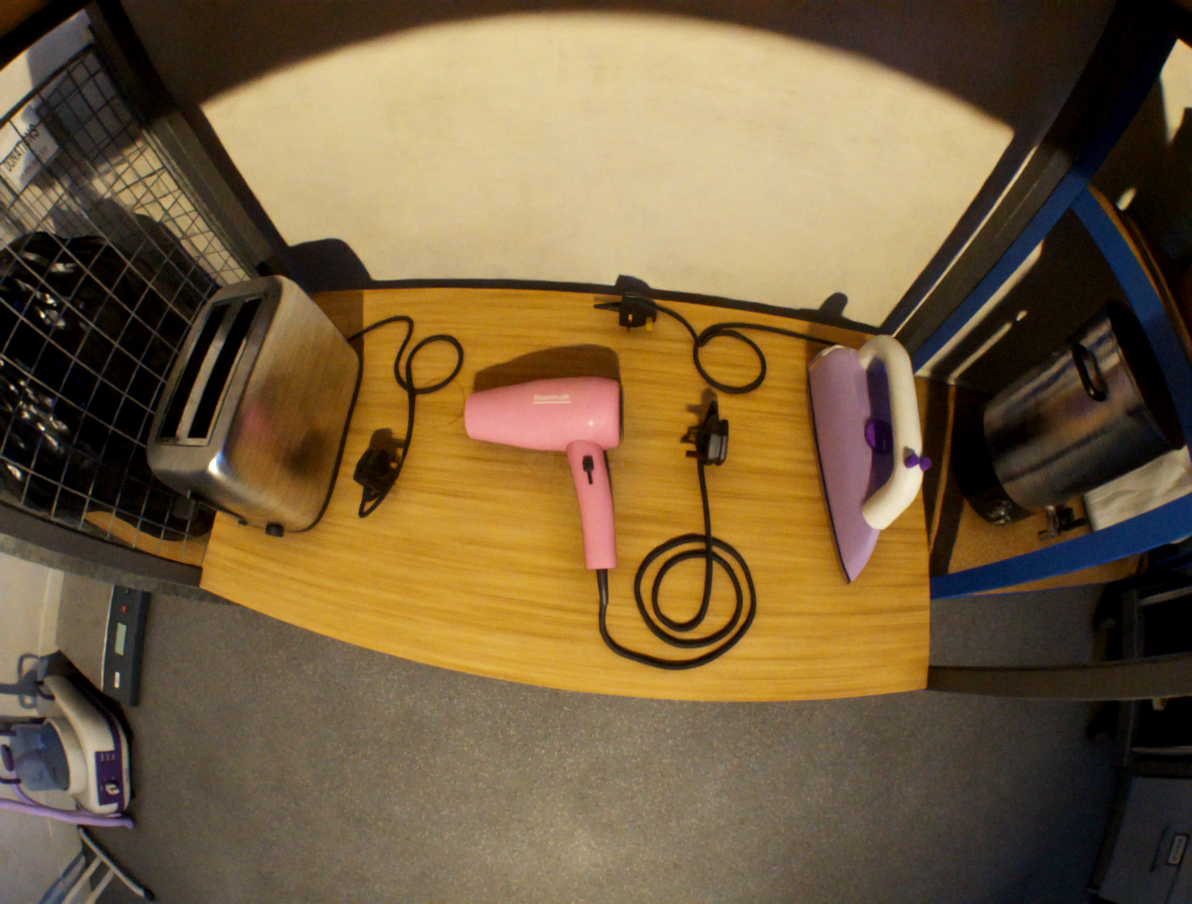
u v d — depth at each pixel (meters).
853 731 0.565
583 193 0.495
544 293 0.595
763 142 0.383
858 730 0.564
